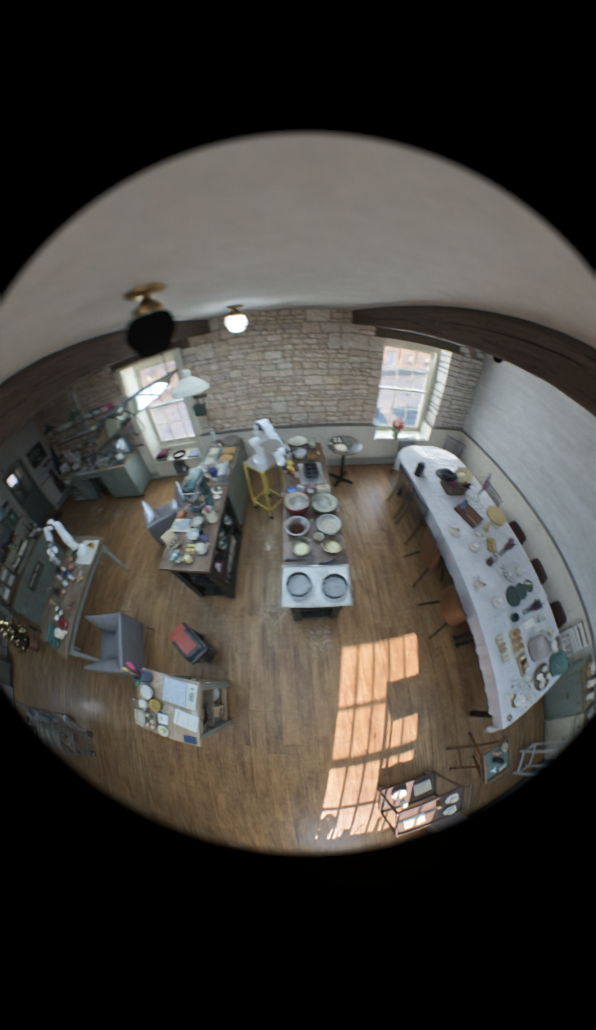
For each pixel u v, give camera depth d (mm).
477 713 1003
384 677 1729
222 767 839
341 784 734
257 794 587
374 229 192
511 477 2703
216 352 2715
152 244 138
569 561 1381
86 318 314
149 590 2413
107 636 1431
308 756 1066
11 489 1699
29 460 2310
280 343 2749
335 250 339
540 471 2041
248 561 2874
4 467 1422
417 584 2546
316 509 2149
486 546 2060
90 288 159
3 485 1410
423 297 751
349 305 1785
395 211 111
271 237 251
